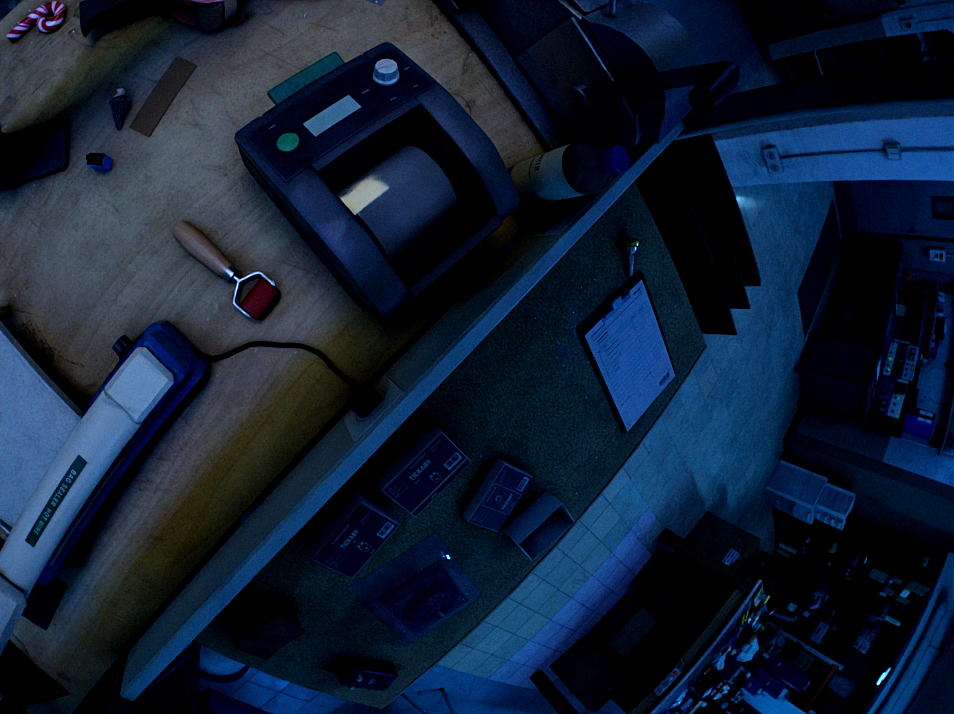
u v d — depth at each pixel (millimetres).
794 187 2778
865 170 1300
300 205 328
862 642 3027
